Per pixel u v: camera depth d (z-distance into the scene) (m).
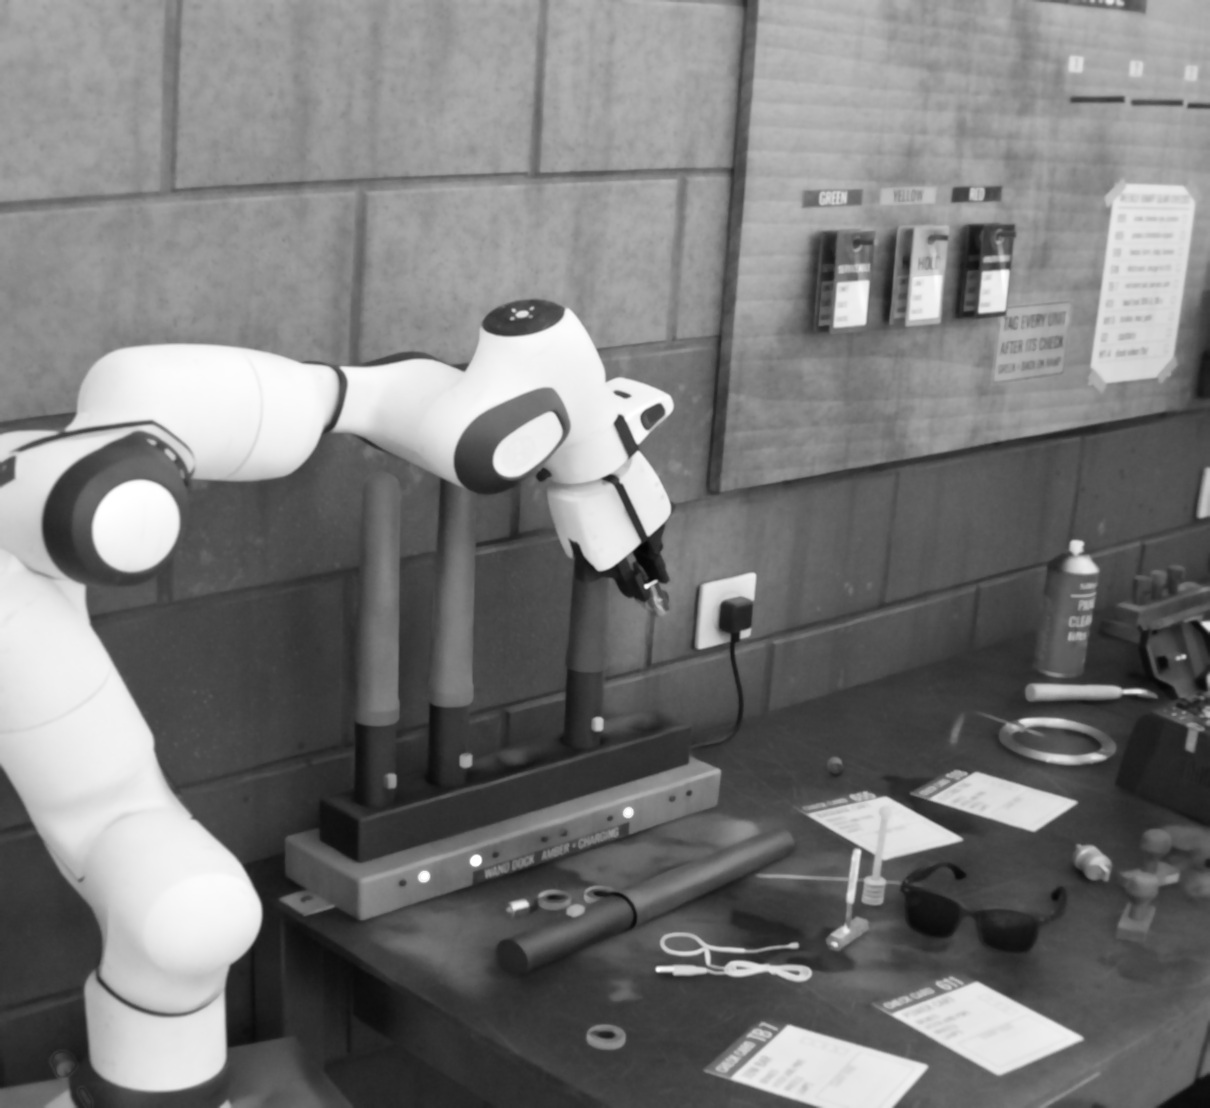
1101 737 2.321
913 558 2.487
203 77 1.611
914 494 2.449
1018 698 2.458
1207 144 2.648
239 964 1.931
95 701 1.387
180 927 1.400
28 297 1.565
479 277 1.880
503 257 1.893
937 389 2.382
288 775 1.904
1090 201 2.491
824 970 1.745
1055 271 2.481
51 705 1.364
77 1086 1.532
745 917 1.842
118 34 1.545
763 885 1.911
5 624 1.336
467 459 1.616
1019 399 2.506
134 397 1.382
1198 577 3.020
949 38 2.209
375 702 1.782
